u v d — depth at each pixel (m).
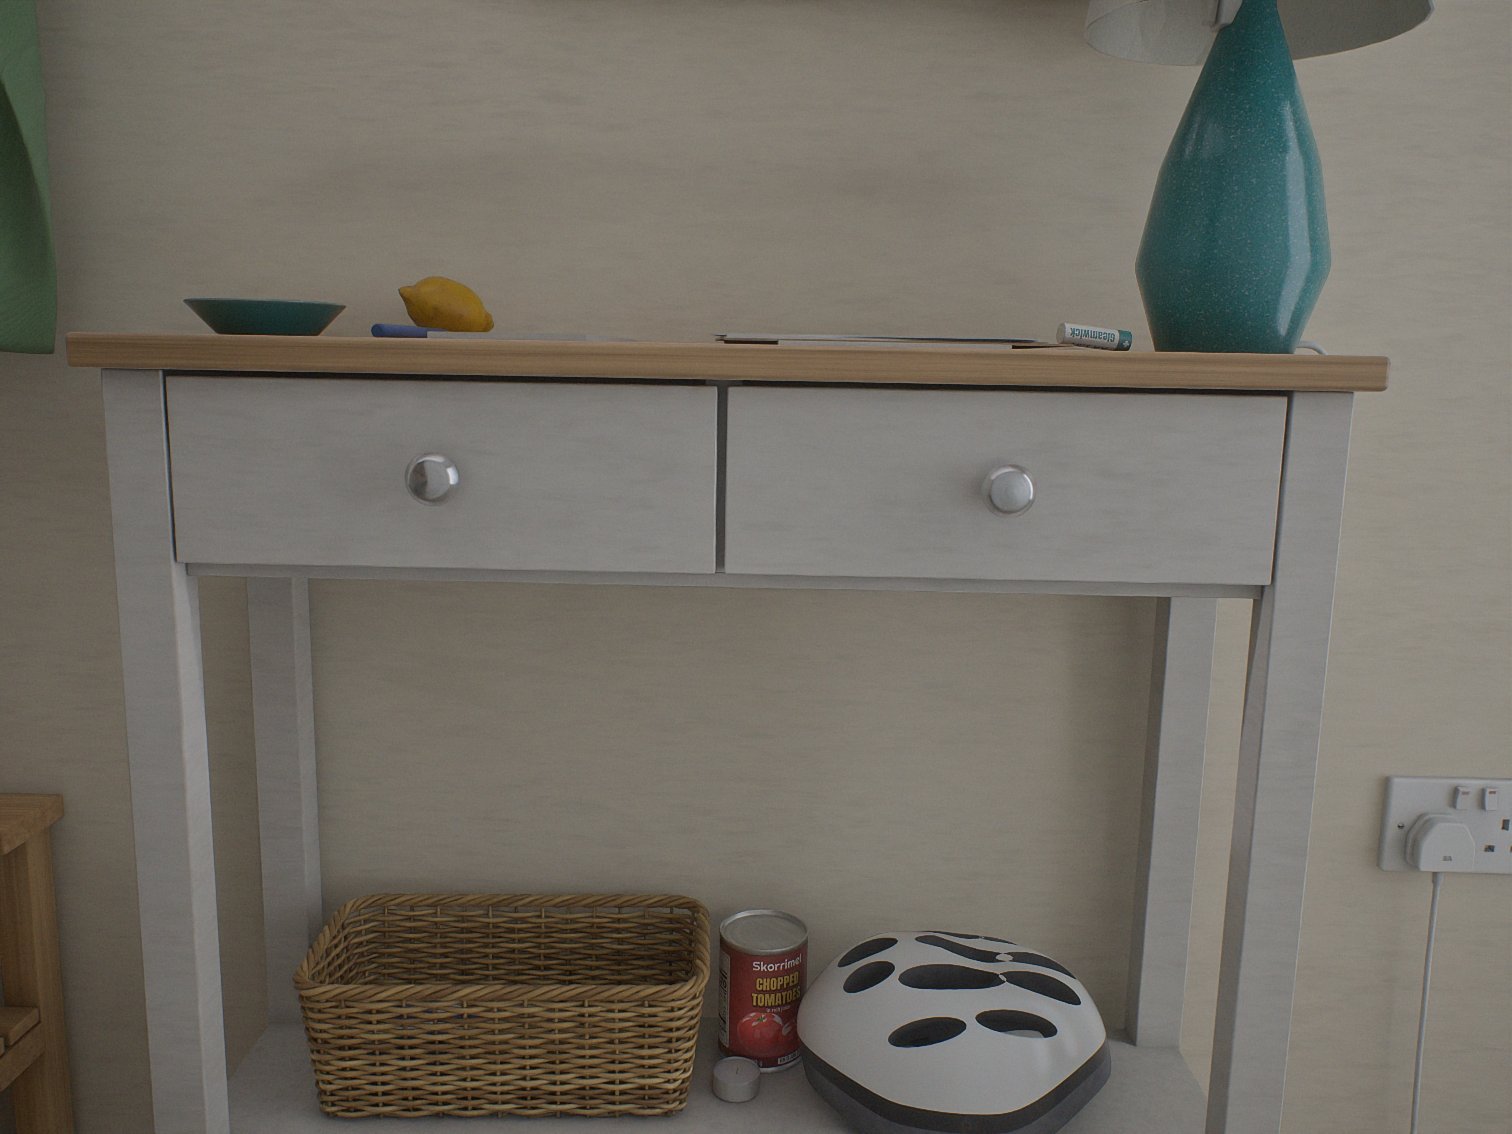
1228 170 0.796
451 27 0.974
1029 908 1.090
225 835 1.093
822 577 0.810
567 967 1.059
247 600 1.006
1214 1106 0.870
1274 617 0.790
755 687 1.060
